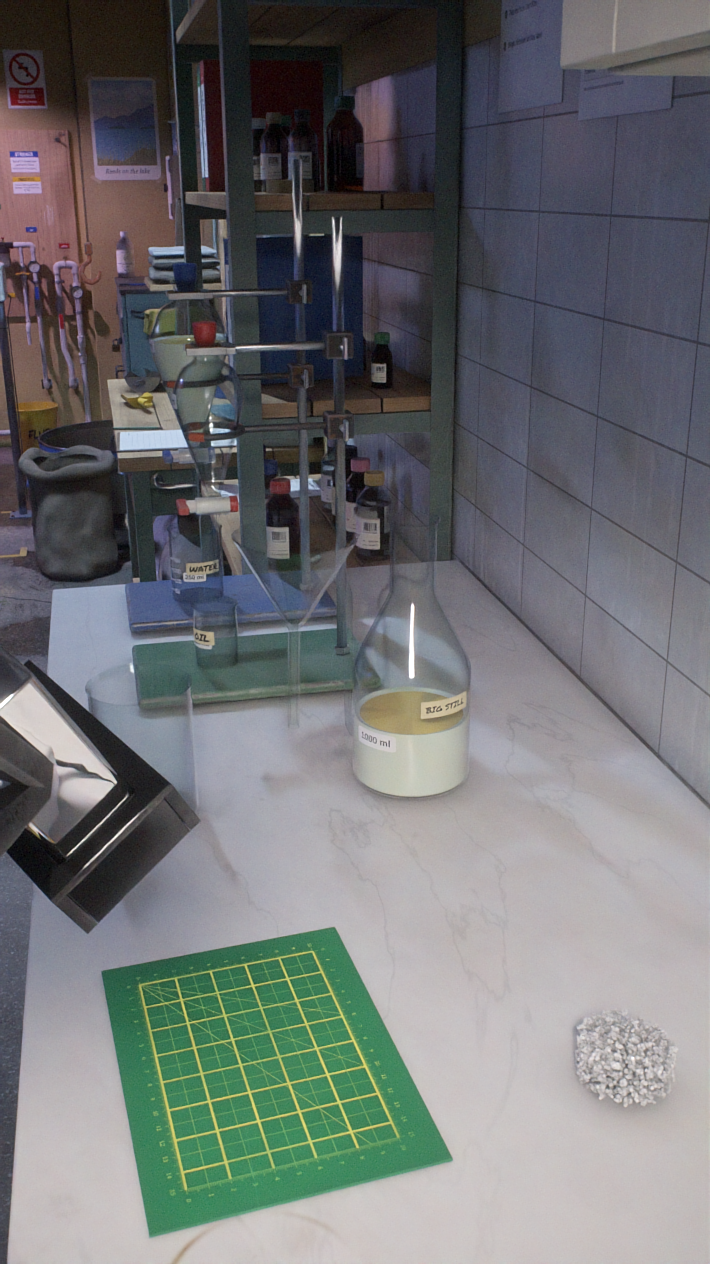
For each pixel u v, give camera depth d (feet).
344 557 4.396
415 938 2.911
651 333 3.634
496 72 4.768
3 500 18.880
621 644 4.042
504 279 4.877
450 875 3.174
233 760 3.819
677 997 2.692
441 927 2.953
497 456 5.149
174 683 4.272
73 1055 2.529
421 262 6.065
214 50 7.289
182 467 8.963
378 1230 2.100
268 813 3.495
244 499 5.638
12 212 21.383
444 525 5.902
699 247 3.307
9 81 20.688
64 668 4.560
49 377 22.576
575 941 2.894
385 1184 2.196
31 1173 2.227
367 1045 2.537
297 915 3.006
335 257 4.010
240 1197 2.159
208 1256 2.052
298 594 5.188
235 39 4.938
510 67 4.598
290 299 4.769
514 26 4.522
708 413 3.335
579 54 1.411
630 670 3.988
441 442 5.747
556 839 3.343
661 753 3.809
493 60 4.790
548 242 4.381
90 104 20.734
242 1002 2.674
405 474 6.750
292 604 5.065
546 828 3.401
